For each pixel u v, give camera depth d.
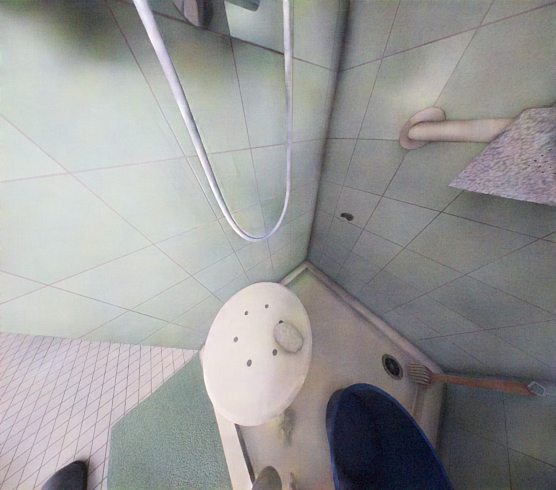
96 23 0.136
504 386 0.322
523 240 0.261
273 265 0.694
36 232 0.176
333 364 0.597
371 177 0.411
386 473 0.396
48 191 0.166
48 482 0.421
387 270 0.524
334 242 0.681
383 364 0.590
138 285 0.296
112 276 0.256
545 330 0.293
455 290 0.385
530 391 0.290
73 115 0.152
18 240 0.170
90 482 0.440
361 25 0.286
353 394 0.527
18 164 0.146
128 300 0.299
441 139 0.240
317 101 0.357
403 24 0.248
